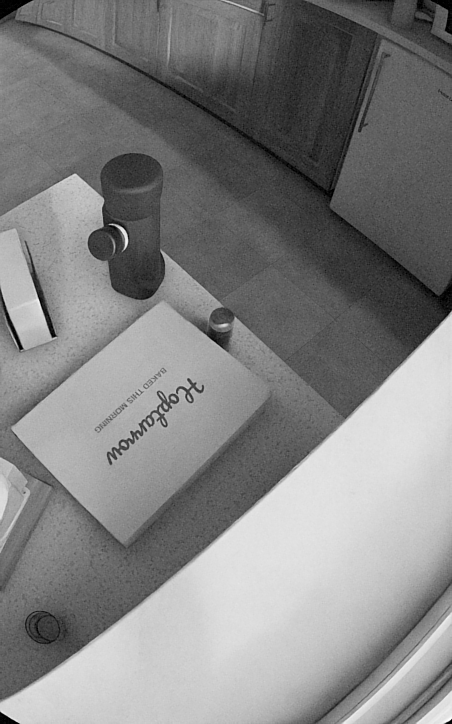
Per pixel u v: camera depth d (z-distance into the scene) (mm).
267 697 375
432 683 351
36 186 2031
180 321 833
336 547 444
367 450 490
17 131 2207
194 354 808
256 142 2246
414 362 541
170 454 731
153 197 726
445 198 1598
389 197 1781
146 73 2469
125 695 365
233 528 445
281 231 2017
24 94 2369
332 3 1334
